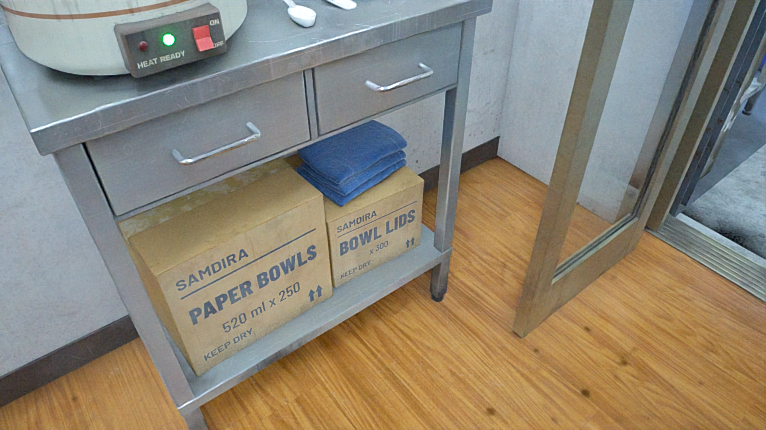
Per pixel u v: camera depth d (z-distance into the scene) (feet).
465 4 2.794
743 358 4.099
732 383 3.928
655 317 4.428
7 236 3.217
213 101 2.251
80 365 4.052
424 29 2.703
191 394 3.149
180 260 2.766
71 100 1.946
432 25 2.724
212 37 2.002
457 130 3.449
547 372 4.030
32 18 1.831
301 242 3.299
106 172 2.112
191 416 3.256
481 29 4.996
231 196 3.183
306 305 3.667
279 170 3.384
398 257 4.119
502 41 5.286
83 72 1.986
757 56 4.997
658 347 4.193
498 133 6.115
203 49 1.970
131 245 2.947
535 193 5.743
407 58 2.835
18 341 3.630
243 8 2.265
